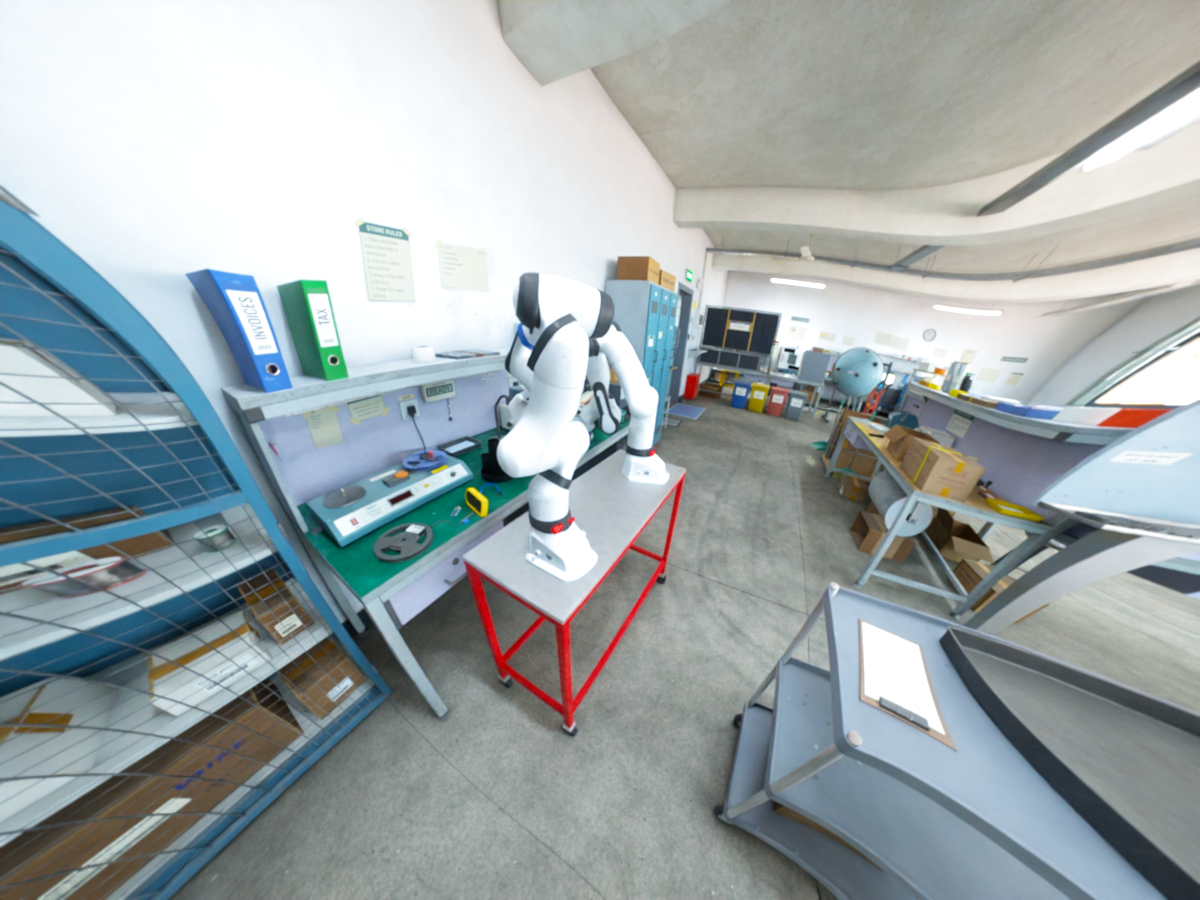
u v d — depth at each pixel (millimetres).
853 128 1771
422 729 1002
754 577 1892
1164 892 333
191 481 710
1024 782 377
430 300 1271
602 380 1299
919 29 1315
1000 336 5281
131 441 625
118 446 616
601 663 1155
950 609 1598
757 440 4351
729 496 2820
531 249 1702
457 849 716
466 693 1157
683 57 1451
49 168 546
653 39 1062
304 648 784
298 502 961
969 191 2144
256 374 666
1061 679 501
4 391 417
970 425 1810
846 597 713
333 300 932
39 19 543
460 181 1182
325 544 812
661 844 758
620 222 2459
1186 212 2834
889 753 392
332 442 1027
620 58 1492
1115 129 1598
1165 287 3621
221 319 643
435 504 1057
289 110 708
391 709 1044
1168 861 330
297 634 809
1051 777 379
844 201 2573
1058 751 412
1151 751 438
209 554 618
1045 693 481
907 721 430
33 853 569
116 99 574
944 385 2046
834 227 2724
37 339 548
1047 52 1470
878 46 1352
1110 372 4456
